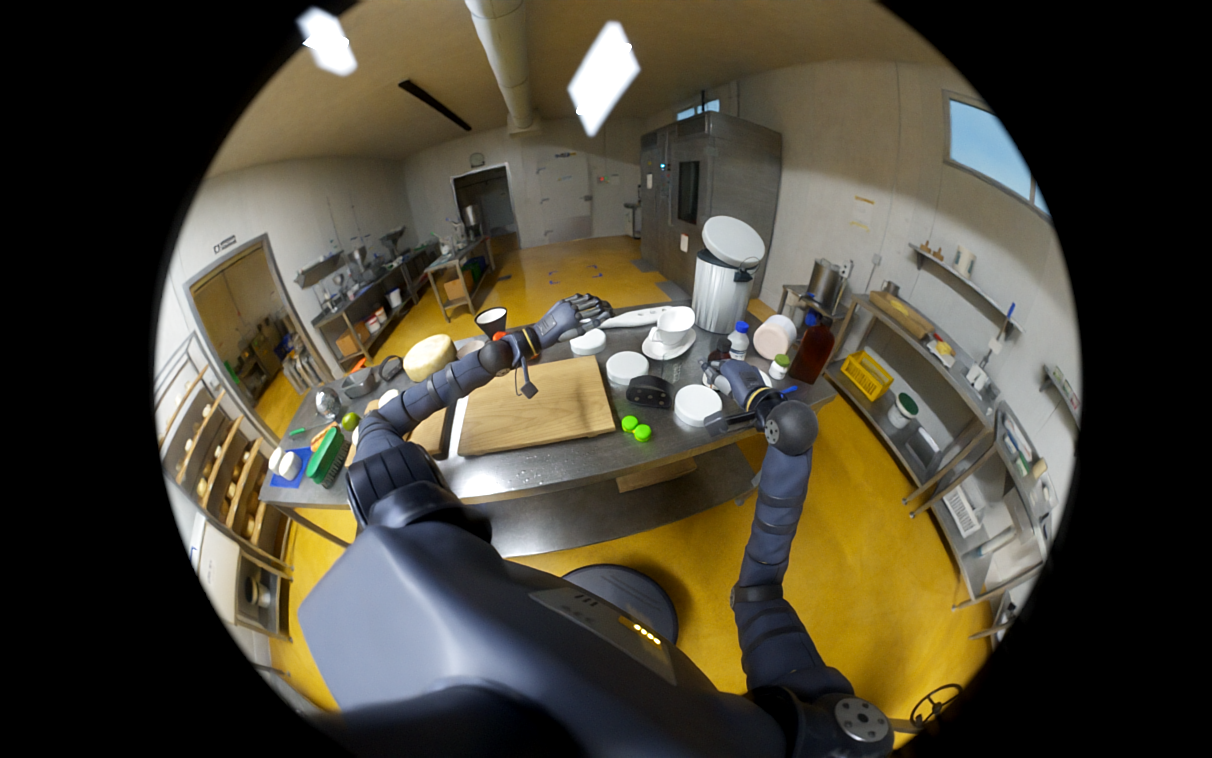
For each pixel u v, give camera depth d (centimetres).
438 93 127.4
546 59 126.1
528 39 80.8
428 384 40.3
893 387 146.4
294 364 180.7
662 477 107.5
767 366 71.0
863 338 165.8
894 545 77.6
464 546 13.9
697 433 55.1
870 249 137.0
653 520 98.7
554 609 12.8
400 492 14.9
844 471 124.9
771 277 277.9
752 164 184.2
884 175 88.1
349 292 233.5
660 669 10.0
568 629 10.5
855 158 104.6
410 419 39.5
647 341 78.0
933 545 61.9
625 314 89.6
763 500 28.8
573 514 101.5
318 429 53.9
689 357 74.9
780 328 65.7
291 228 97.6
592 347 75.6
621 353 72.3
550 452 52.7
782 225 229.7
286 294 115.9
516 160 415.3
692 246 262.6
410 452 19.0
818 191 163.1
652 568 101.6
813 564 88.6
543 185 468.2
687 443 53.3
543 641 7.7
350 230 216.3
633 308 98.5
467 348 77.6
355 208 213.8
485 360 43.7
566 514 101.5
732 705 6.2
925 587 45.2
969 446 48.8
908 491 99.2
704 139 169.2
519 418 55.9
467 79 122.9
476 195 674.0
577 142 421.2
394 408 37.5
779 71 102.0
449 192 412.1
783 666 11.1
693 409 56.4
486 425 54.4
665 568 101.1
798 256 225.0
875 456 127.2
